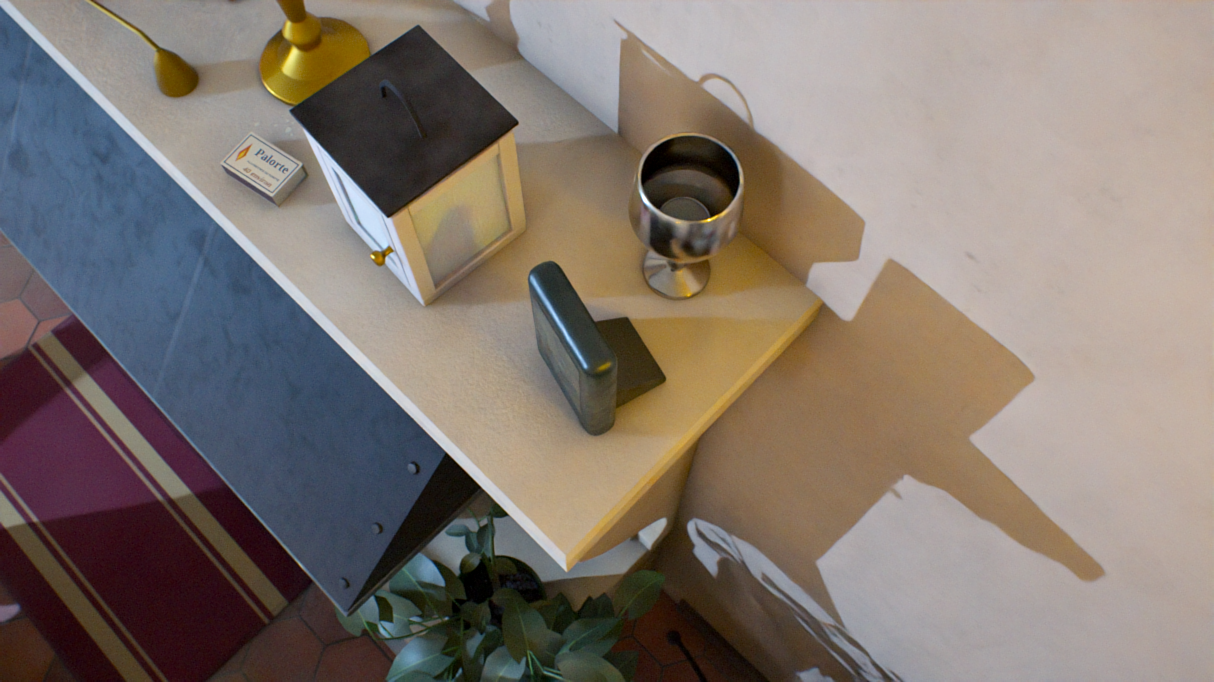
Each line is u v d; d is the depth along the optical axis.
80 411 2.401
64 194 1.290
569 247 0.792
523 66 0.862
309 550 1.189
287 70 0.841
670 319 0.766
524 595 1.503
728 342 0.759
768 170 0.702
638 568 1.888
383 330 0.763
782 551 1.331
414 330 0.763
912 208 0.611
